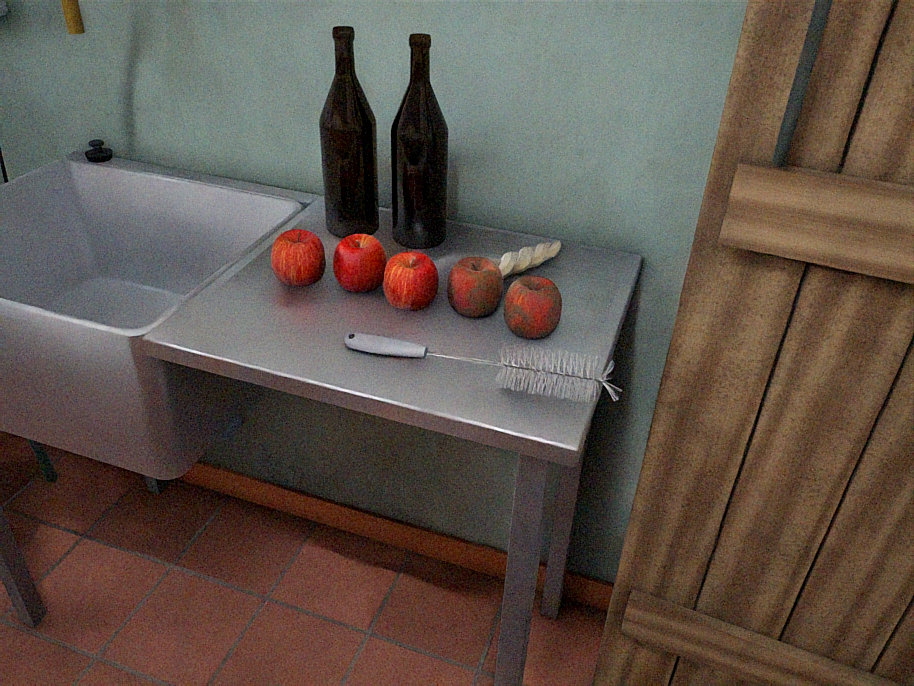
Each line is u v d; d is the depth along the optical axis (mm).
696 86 1039
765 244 870
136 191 1405
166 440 1072
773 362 966
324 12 1160
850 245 833
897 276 830
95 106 1401
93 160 1412
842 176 813
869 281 866
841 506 1035
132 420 1055
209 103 1315
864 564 1066
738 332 963
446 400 876
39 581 1662
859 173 813
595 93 1089
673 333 1001
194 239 1420
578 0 1031
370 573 1709
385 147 1247
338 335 977
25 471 1932
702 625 1224
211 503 1864
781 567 1128
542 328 966
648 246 1185
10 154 1538
